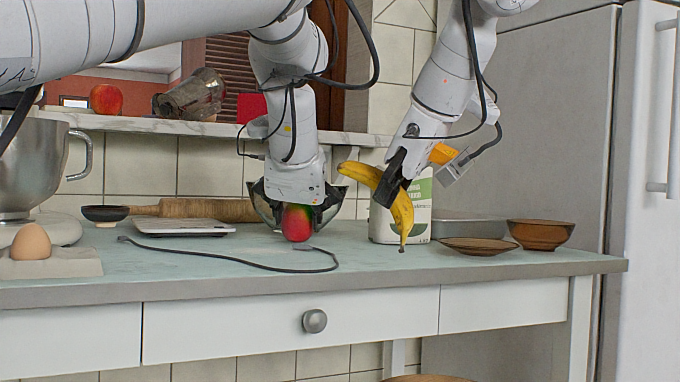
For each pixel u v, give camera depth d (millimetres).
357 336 861
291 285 757
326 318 804
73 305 644
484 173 1474
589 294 1056
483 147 774
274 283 746
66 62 331
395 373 1591
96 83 12099
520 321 1003
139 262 796
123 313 717
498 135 798
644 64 1095
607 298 1143
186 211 1308
